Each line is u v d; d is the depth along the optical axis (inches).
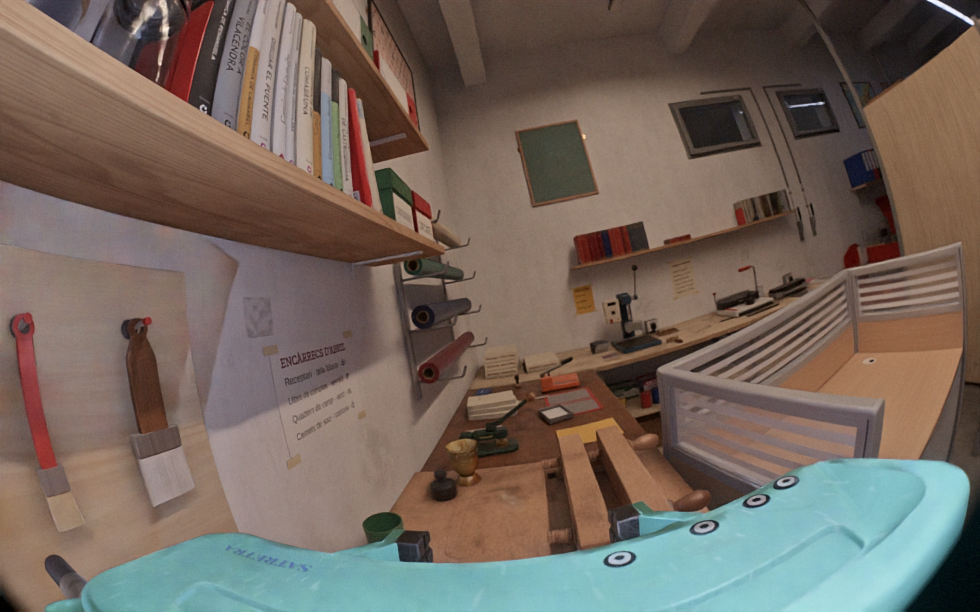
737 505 2.13
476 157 112.72
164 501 7.46
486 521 23.32
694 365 29.85
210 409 13.72
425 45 108.02
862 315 31.17
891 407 15.36
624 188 102.51
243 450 14.75
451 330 71.02
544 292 101.00
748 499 2.12
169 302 12.40
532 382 71.00
